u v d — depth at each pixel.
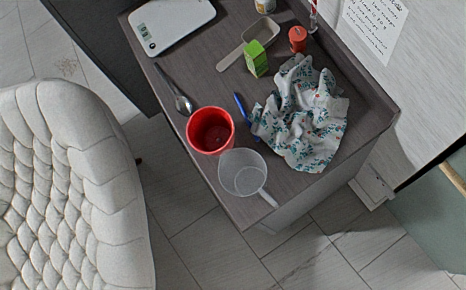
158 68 0.950
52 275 1.045
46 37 1.836
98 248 1.058
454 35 0.592
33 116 0.986
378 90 0.911
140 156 1.689
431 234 1.465
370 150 1.245
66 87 0.992
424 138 0.886
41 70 1.753
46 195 1.150
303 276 1.597
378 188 1.472
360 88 0.978
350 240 1.696
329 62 1.033
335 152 0.929
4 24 1.812
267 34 1.037
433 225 1.379
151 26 0.979
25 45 1.790
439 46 0.641
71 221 1.151
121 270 1.010
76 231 1.135
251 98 0.961
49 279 1.031
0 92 0.965
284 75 0.962
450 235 1.293
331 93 0.984
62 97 0.976
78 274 1.088
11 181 1.066
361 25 0.822
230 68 0.985
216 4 1.055
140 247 1.090
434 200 1.222
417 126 0.881
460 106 0.690
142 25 0.975
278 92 0.973
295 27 0.979
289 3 1.054
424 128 0.857
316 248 1.659
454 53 0.618
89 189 1.075
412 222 1.580
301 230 1.683
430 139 0.864
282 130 0.896
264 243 1.632
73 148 1.017
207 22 1.028
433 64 0.686
